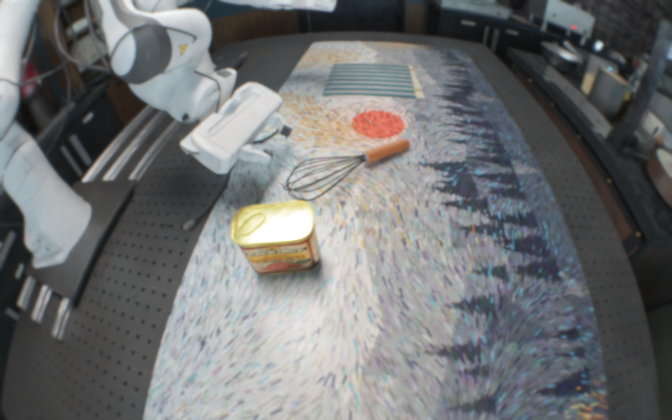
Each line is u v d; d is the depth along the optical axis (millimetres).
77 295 331
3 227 498
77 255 357
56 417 184
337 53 899
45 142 726
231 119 387
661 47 240
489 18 1584
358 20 2306
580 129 604
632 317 282
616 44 1752
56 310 307
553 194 452
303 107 643
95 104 1018
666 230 340
